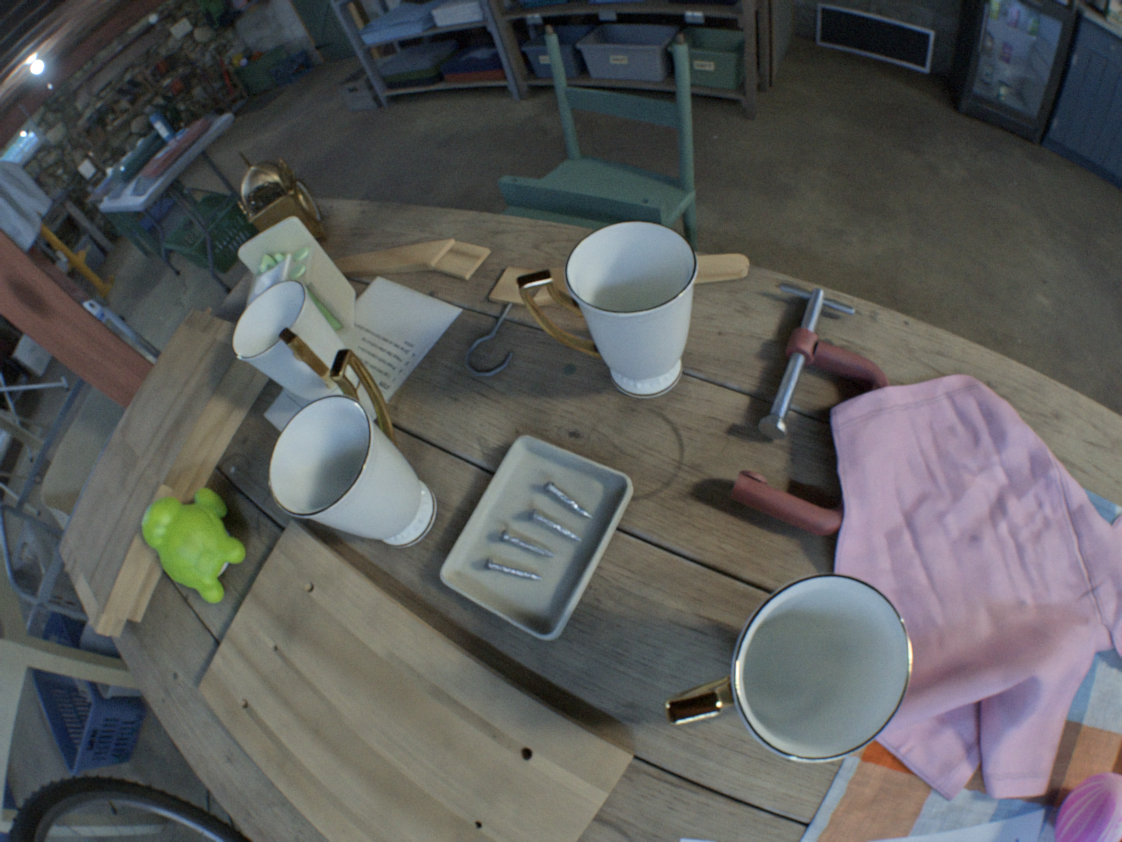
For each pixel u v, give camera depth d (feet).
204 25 11.624
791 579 1.006
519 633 1.101
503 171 6.587
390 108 9.085
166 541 1.213
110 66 9.205
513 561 1.177
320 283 1.533
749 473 1.072
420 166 7.291
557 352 1.443
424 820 0.873
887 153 5.192
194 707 1.169
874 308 1.257
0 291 1.216
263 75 13.362
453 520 1.276
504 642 1.099
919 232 4.484
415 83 8.321
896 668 0.568
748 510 1.105
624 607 1.075
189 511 1.288
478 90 8.370
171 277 8.436
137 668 1.280
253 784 1.021
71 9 4.348
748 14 4.542
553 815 0.835
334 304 1.600
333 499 1.177
